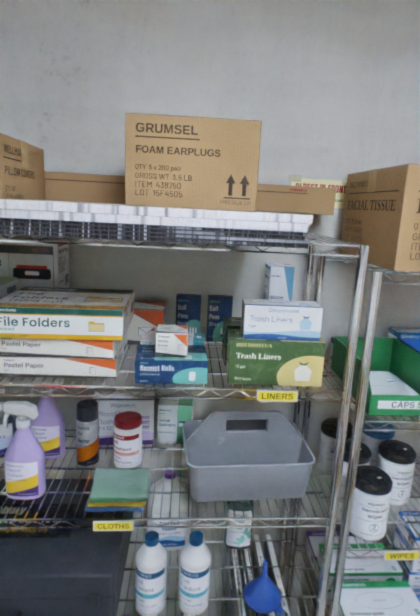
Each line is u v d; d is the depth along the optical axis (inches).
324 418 63.09
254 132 38.16
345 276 58.92
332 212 51.52
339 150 55.44
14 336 40.08
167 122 37.86
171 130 37.99
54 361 41.45
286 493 47.50
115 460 51.83
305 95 53.79
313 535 64.98
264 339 42.17
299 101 53.88
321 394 62.28
